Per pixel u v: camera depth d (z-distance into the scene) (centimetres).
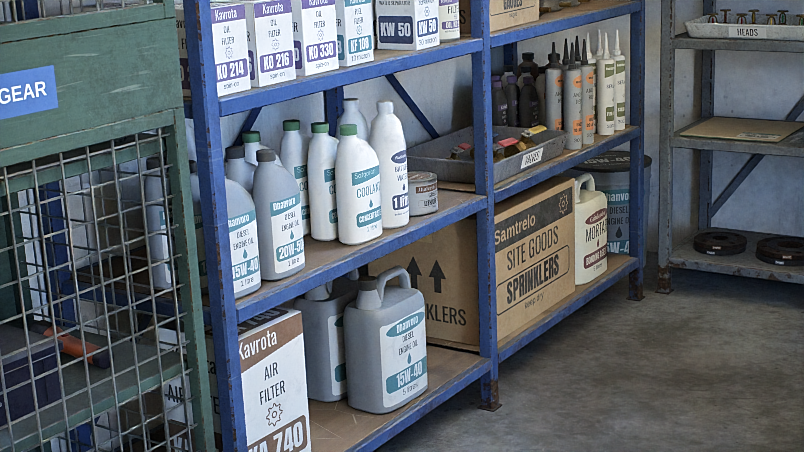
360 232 245.5
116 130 178.4
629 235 367.7
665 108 361.5
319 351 268.0
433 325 307.4
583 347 335.3
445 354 296.9
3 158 161.7
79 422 182.6
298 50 223.7
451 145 326.1
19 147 163.7
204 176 202.1
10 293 226.1
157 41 183.7
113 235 248.2
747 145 350.3
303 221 253.3
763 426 280.9
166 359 202.0
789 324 345.2
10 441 169.4
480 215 284.6
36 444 173.7
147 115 183.5
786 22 365.5
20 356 178.8
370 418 262.0
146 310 219.6
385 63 240.6
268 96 211.2
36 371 181.6
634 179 362.0
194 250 195.6
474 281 297.0
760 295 370.8
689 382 308.1
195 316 197.5
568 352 332.1
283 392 229.1
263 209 221.0
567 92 324.8
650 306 365.7
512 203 306.0
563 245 329.4
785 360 319.3
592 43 414.3
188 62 197.8
